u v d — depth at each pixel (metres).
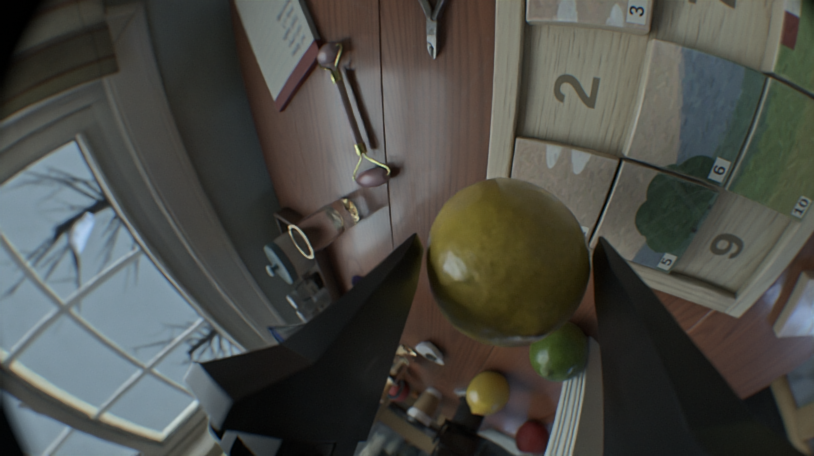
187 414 0.423
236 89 0.314
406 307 0.083
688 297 0.107
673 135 0.076
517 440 0.342
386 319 0.073
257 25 0.180
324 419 0.051
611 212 0.115
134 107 0.176
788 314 0.058
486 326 0.063
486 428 0.555
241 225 0.428
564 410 0.149
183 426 0.395
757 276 0.070
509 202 0.063
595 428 0.130
